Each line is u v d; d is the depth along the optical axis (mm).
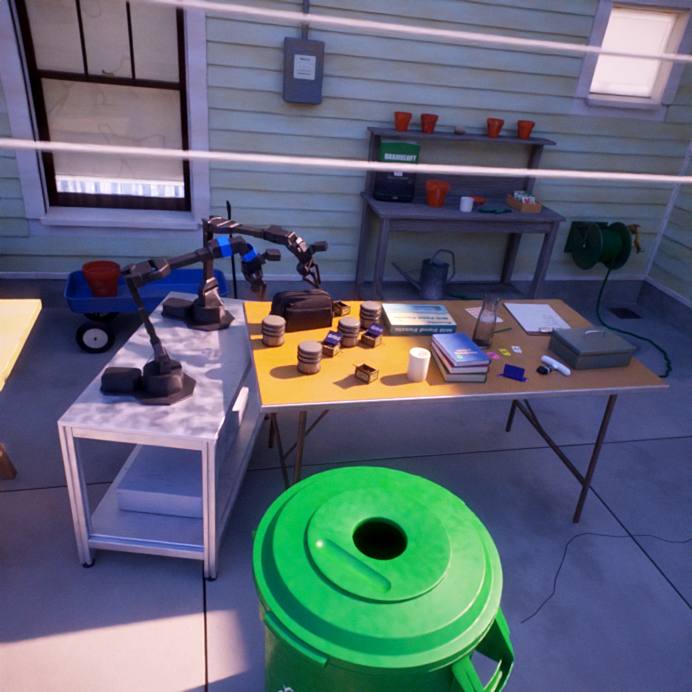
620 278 4798
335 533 1402
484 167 4092
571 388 2128
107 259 3792
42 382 3116
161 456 2326
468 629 1258
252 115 3585
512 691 1902
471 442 3024
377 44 3560
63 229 3653
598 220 4514
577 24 3782
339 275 4203
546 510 2645
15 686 1779
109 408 1928
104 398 1973
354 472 1611
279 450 2491
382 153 3626
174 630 1967
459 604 1278
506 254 4461
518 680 1936
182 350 2293
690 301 4424
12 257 3657
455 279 4439
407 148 3626
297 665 1307
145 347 2285
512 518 2578
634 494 2804
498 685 1336
